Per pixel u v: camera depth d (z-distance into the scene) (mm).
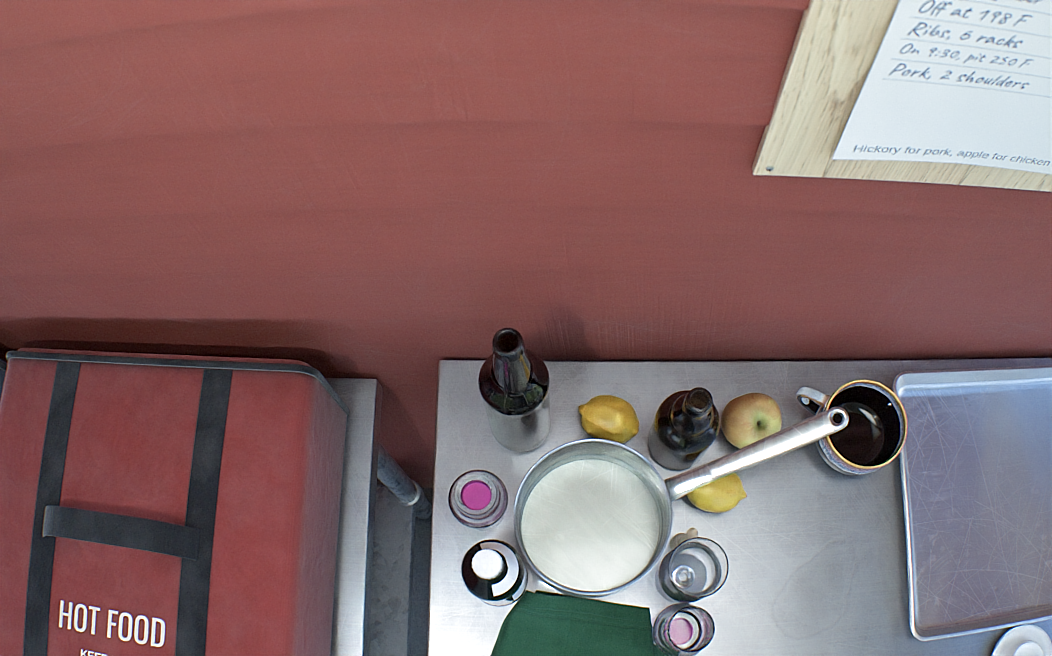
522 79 559
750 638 923
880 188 667
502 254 803
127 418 930
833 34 488
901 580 936
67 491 899
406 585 1577
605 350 1038
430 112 591
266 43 526
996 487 967
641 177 672
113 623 842
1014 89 512
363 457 1101
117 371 952
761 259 797
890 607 925
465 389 1045
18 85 545
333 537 1024
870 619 921
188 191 695
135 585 859
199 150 645
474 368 1055
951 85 517
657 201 700
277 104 581
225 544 875
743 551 961
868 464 971
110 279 882
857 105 547
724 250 786
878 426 989
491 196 701
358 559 1053
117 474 906
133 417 930
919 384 1017
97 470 908
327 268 832
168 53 529
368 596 1055
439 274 861
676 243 778
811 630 922
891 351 1027
